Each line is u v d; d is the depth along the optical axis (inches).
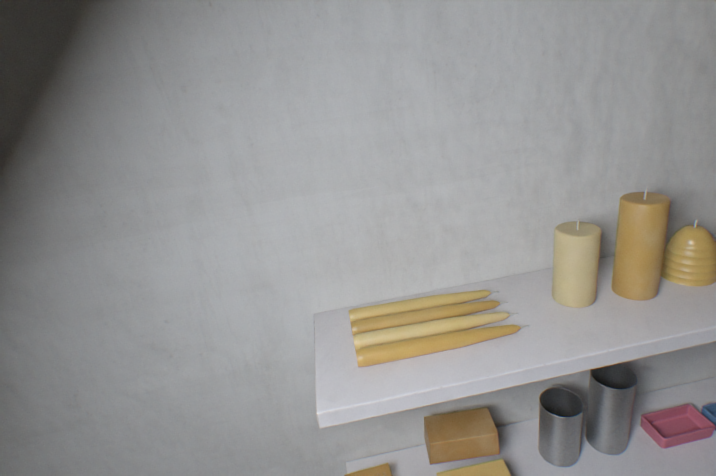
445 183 22.68
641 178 24.44
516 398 29.08
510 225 24.20
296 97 20.01
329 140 20.96
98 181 19.98
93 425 24.71
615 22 21.02
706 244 21.25
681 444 26.46
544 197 23.90
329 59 19.64
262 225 21.99
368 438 28.33
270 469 28.00
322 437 27.68
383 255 23.63
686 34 21.79
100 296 21.98
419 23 19.69
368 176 21.91
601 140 23.20
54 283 21.37
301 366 25.43
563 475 25.68
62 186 19.81
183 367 24.23
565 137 22.81
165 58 18.59
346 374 18.93
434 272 24.52
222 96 19.50
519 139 22.45
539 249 25.08
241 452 27.10
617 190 24.47
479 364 18.41
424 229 23.45
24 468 25.06
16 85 18.09
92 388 23.82
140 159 19.92
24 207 19.88
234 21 18.49
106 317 22.44
